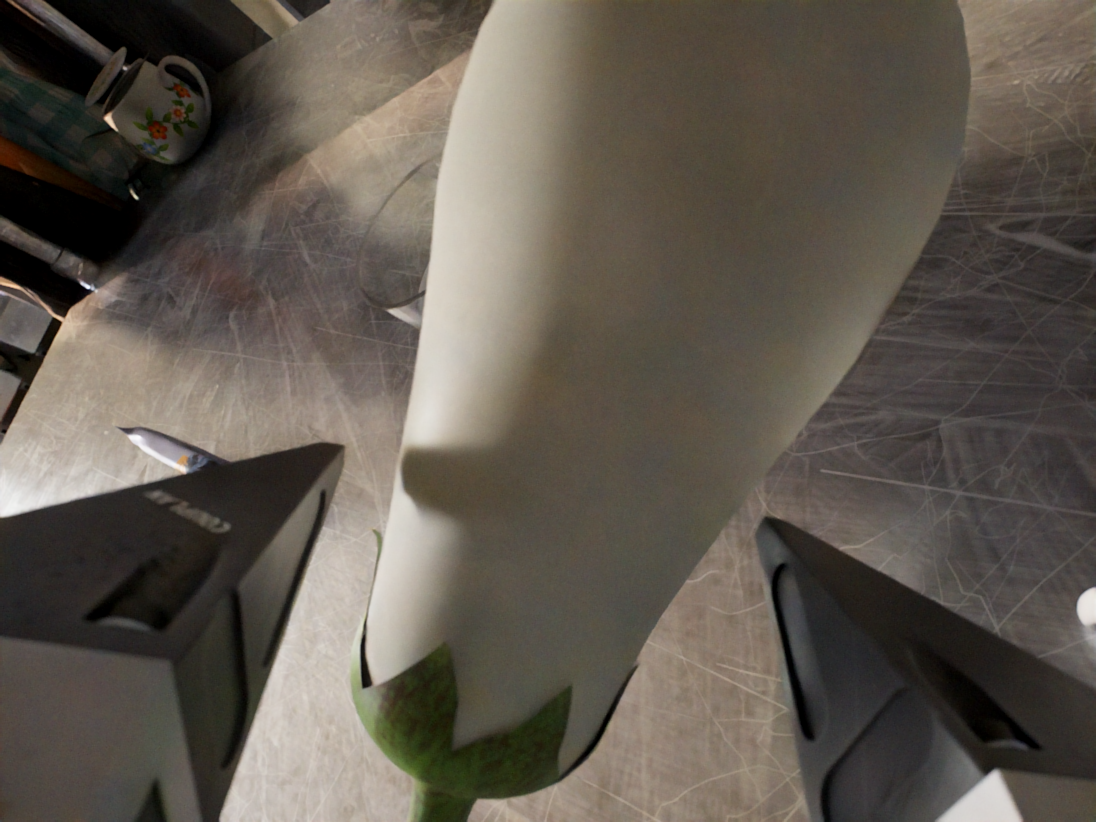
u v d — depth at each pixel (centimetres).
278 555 9.0
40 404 82.6
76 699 5.5
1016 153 24.4
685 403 9.0
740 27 7.6
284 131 69.3
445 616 10.8
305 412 45.9
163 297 71.4
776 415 9.7
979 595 20.0
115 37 90.9
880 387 24.1
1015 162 24.3
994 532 20.4
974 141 25.5
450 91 51.6
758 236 8.1
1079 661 18.1
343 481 40.4
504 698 10.9
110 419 66.8
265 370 51.6
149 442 45.4
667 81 7.7
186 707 6.6
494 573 10.3
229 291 61.6
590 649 11.0
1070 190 22.9
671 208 8.0
